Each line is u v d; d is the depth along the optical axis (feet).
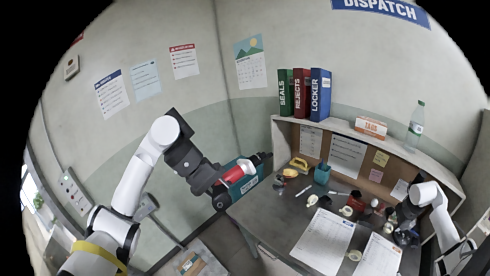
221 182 1.485
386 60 0.815
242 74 2.669
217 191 1.302
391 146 1.223
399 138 1.430
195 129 3.277
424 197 0.737
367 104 1.533
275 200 2.465
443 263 0.324
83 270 0.167
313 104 1.647
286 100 1.891
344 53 1.184
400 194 1.790
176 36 1.384
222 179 1.341
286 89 1.771
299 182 2.746
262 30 1.543
